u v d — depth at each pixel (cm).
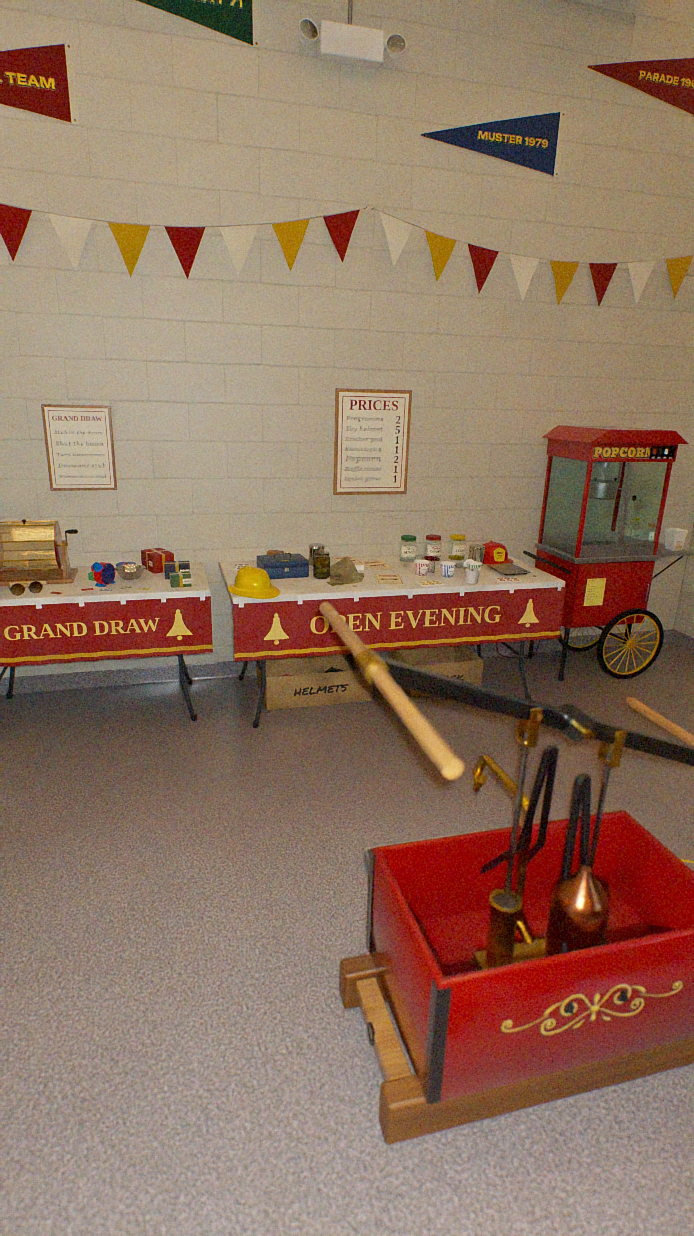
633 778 316.5
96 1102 166.3
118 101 313.5
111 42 306.0
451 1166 154.4
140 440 362.6
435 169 357.5
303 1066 176.5
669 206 396.1
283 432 380.4
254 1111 165.2
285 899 234.8
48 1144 156.7
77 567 371.6
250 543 395.7
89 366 345.0
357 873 248.6
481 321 389.1
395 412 391.4
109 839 263.7
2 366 335.2
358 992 187.2
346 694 384.4
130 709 371.8
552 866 204.2
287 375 371.2
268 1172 152.3
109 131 316.2
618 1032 164.0
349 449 391.4
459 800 295.5
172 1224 142.3
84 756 322.9
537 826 197.9
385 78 338.2
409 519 416.5
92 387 348.4
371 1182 150.9
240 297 352.8
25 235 320.6
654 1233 143.0
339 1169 153.2
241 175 335.5
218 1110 165.2
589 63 360.3
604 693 408.4
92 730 347.7
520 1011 152.3
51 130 310.5
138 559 382.0
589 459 378.2
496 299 387.5
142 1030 185.3
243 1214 144.4
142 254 335.3
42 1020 187.5
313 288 360.5
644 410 434.3
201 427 368.3
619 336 413.8
